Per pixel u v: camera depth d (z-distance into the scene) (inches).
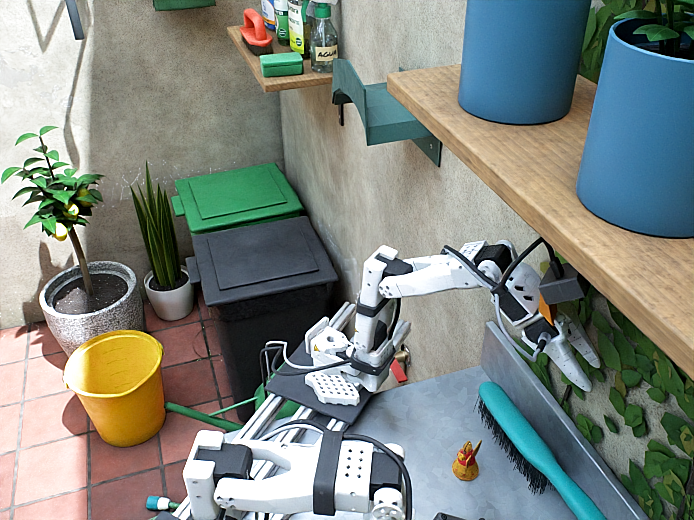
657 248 16.24
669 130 15.05
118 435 73.45
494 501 32.54
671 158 15.37
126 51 76.95
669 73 14.45
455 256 27.86
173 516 30.97
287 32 61.35
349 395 36.21
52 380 83.95
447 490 33.09
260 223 78.25
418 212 46.86
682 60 14.19
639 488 28.06
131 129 82.33
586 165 17.53
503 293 26.20
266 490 21.09
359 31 51.13
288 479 21.42
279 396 37.37
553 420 32.98
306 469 21.72
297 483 21.29
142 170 85.86
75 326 77.90
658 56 14.46
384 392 38.58
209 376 84.11
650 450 26.93
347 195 64.03
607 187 16.81
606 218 17.17
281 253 70.51
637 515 27.92
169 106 82.27
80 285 84.01
